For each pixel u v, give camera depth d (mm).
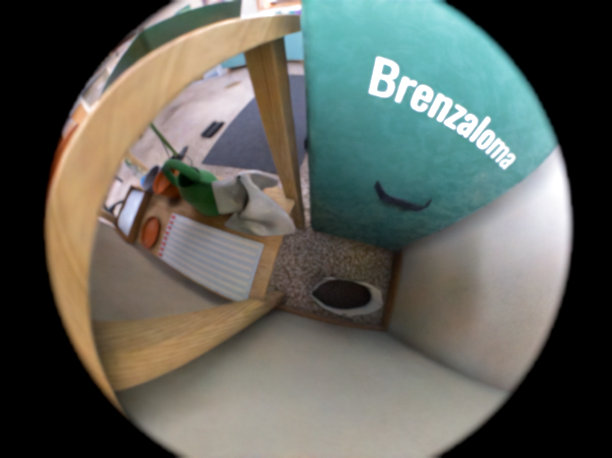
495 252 192
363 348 368
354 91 156
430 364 230
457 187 232
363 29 69
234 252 470
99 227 302
